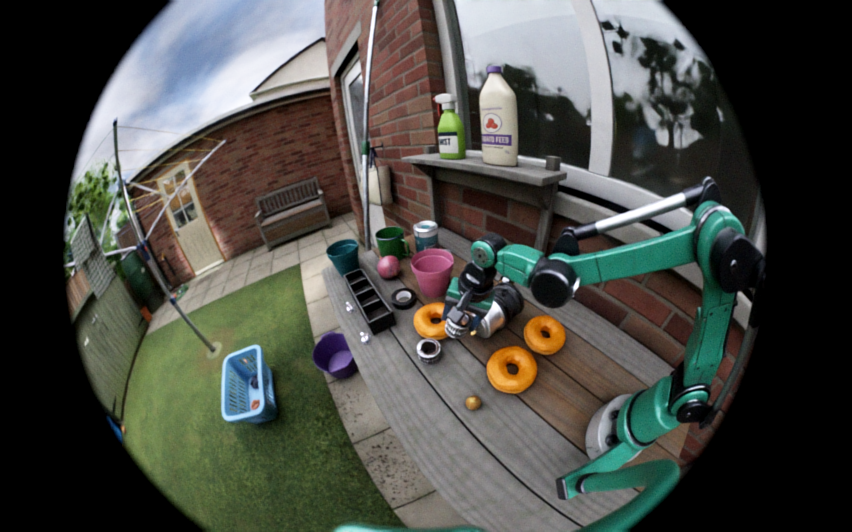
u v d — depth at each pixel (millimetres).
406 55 626
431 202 852
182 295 1934
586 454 139
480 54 915
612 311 358
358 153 1883
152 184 1301
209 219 2356
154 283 1762
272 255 2731
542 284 194
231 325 1501
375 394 331
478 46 876
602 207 326
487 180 577
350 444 746
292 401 946
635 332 292
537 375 314
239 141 2201
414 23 481
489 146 402
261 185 2752
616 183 321
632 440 75
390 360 398
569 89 1030
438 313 465
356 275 617
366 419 888
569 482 82
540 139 1544
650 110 508
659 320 224
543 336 388
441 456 218
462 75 606
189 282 2295
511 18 330
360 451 713
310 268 2301
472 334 406
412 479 572
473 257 271
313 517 286
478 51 897
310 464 597
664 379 87
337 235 3017
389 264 600
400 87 771
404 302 521
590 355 307
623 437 93
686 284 153
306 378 1111
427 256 579
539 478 139
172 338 1170
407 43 579
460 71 594
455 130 481
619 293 334
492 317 378
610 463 71
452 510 389
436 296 545
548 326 376
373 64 855
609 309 366
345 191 3665
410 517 368
